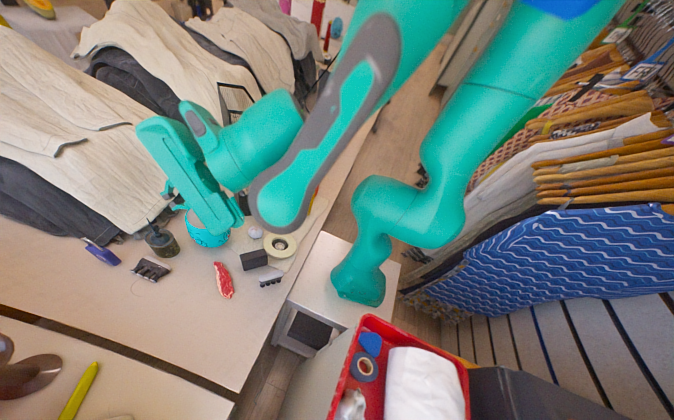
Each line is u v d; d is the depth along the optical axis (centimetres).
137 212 63.2
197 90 81.9
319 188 97.1
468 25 345.8
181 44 94.1
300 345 126.3
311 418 56.1
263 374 128.7
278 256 71.3
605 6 31.9
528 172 100.2
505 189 106.1
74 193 57.1
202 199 42.8
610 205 90.4
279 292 66.2
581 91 108.0
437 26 27.9
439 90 410.4
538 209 92.7
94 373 51.1
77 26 218.8
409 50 27.3
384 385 40.9
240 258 63.5
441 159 40.7
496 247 89.9
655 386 85.1
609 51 121.4
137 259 63.8
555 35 32.6
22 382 48.5
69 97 67.4
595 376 95.0
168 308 58.1
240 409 118.7
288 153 29.2
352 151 117.2
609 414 33.7
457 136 38.8
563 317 108.3
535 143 101.5
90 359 53.0
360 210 51.2
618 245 80.0
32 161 56.6
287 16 115.4
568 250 84.2
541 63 33.7
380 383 40.9
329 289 76.7
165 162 40.3
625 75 110.0
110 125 63.3
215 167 37.1
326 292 75.8
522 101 35.8
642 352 88.4
